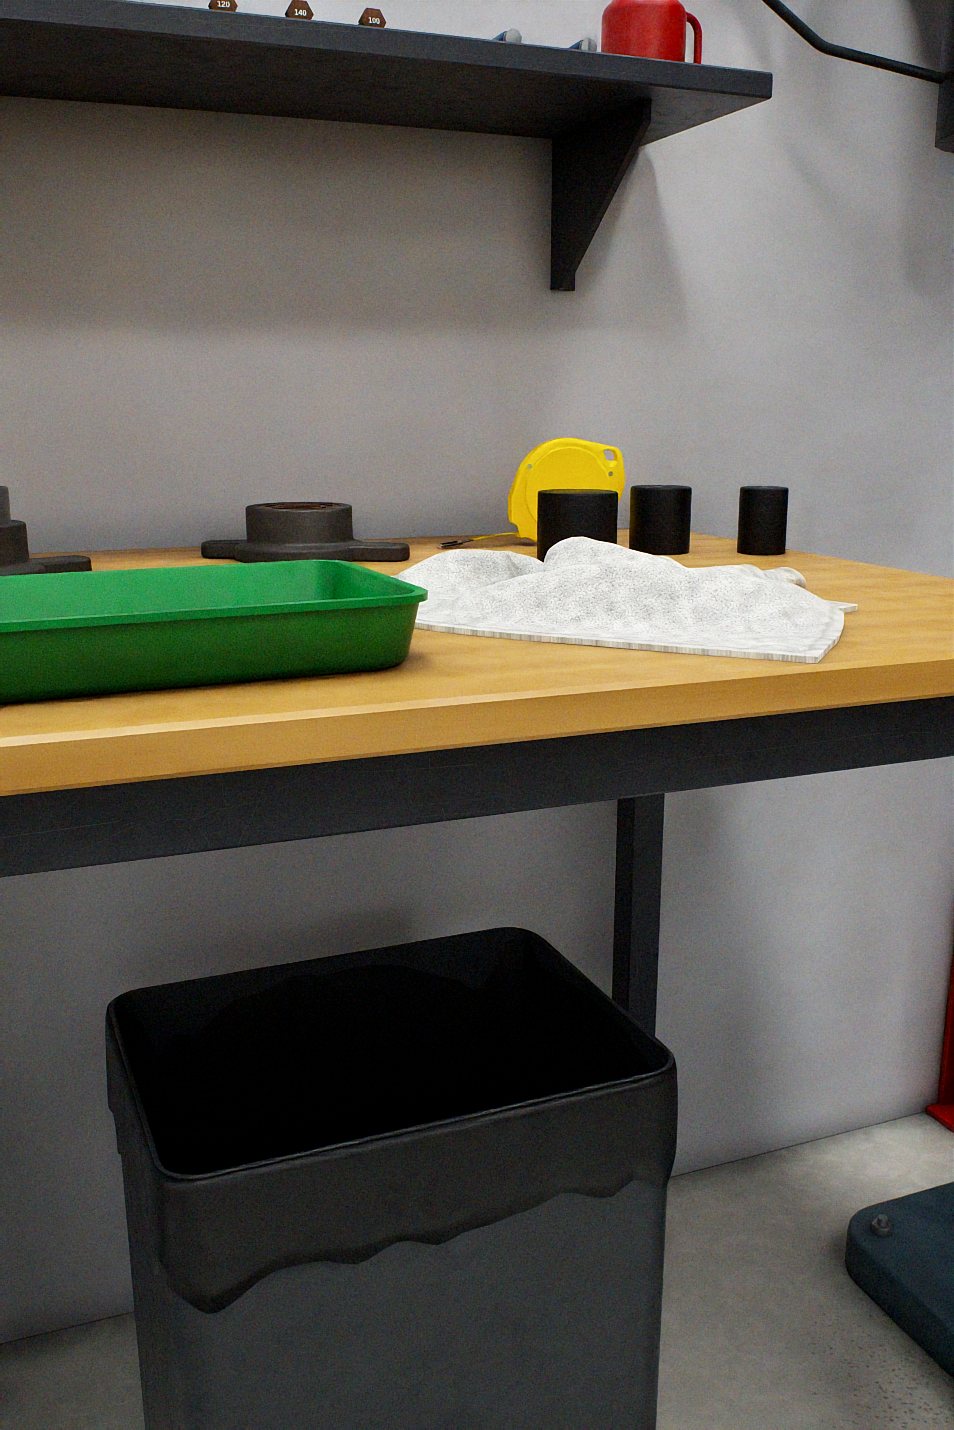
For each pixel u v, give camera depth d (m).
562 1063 1.171
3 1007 1.282
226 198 1.185
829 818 1.629
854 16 1.383
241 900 1.352
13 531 0.943
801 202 1.412
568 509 1.067
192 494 1.236
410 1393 0.940
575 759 0.671
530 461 1.198
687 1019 1.617
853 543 1.544
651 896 1.432
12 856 0.572
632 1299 1.005
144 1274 1.003
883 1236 1.460
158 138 1.151
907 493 1.558
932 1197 1.534
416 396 1.298
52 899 1.276
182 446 1.222
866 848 1.664
